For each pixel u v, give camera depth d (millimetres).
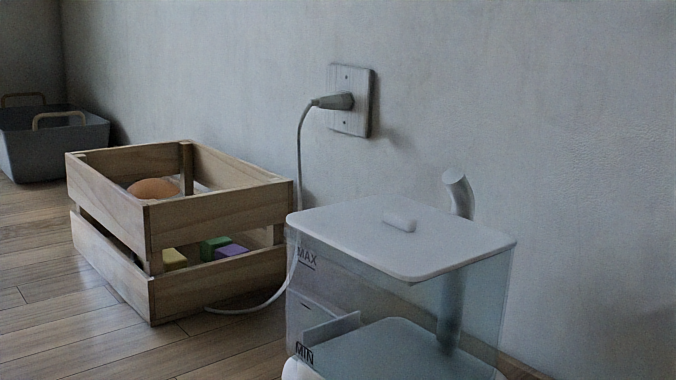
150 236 748
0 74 1684
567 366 590
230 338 767
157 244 756
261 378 686
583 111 537
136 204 745
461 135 651
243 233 998
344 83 776
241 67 984
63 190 1332
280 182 858
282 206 871
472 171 647
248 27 949
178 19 1137
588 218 549
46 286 879
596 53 518
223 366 705
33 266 943
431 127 683
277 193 859
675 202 485
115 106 1483
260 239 958
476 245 493
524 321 623
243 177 969
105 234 1049
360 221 538
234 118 1028
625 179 516
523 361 632
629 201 516
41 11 1712
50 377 665
